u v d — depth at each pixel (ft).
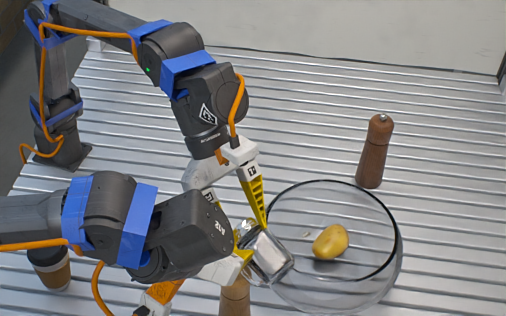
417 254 3.795
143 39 2.629
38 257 3.279
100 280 3.612
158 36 2.591
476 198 4.125
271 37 5.147
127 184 2.021
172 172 4.223
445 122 4.656
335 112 4.705
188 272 2.266
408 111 4.735
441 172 4.288
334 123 4.617
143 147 4.387
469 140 4.524
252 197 2.955
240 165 2.646
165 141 4.459
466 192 4.161
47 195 2.023
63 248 3.332
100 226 1.884
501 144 4.504
